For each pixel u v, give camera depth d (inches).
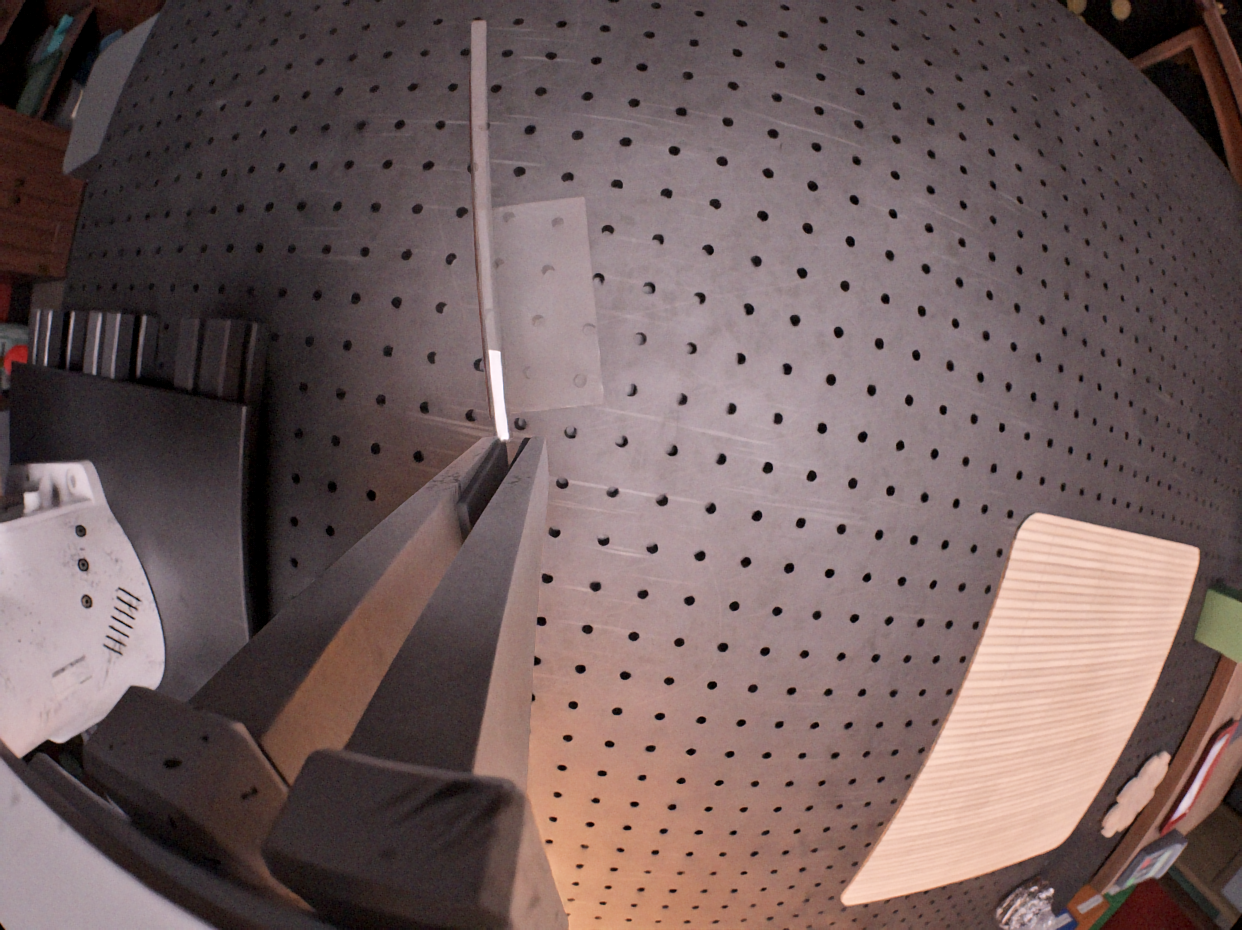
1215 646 10.32
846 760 11.51
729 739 11.26
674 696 11.04
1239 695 12.20
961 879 12.94
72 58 27.79
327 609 2.09
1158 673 11.79
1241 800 39.50
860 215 9.58
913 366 10.07
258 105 8.80
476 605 2.19
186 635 8.81
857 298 9.85
